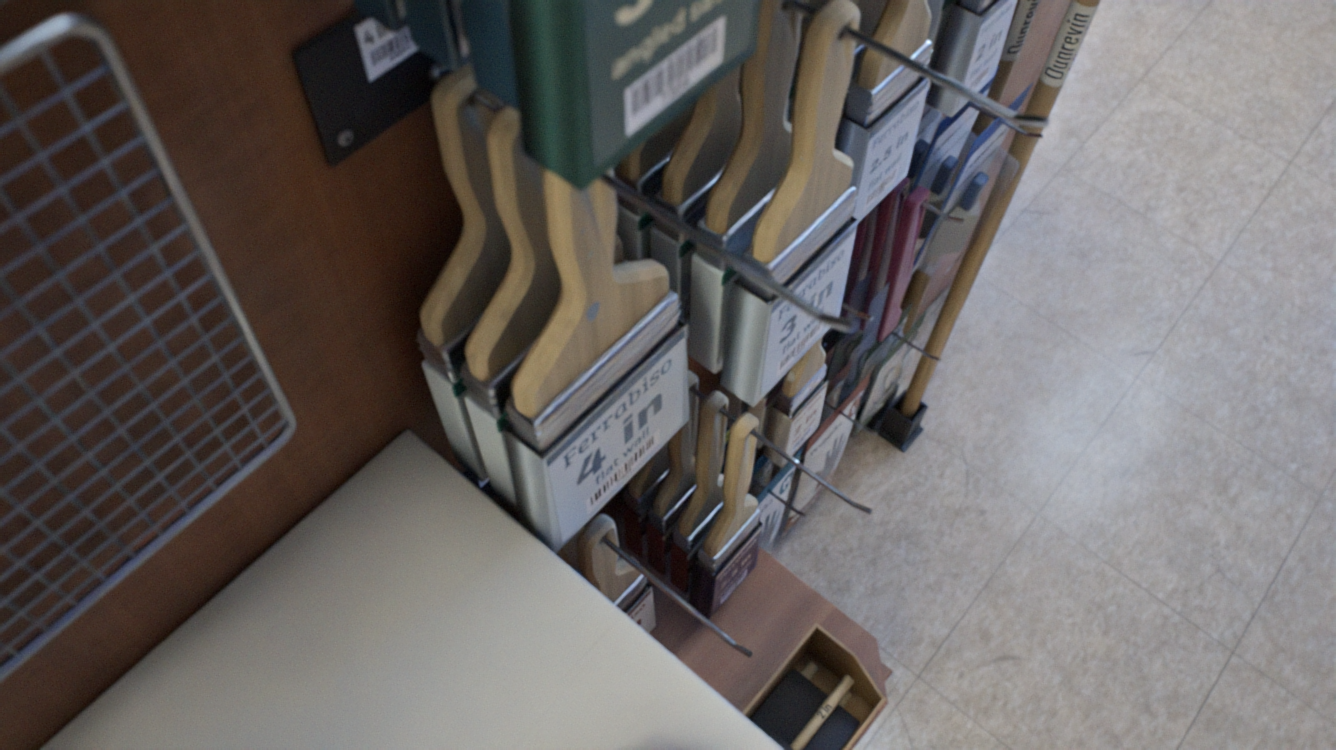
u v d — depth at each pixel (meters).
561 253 0.429
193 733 0.502
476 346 0.483
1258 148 1.884
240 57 0.358
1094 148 1.867
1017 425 1.559
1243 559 1.457
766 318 0.562
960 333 1.644
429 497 0.572
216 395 0.452
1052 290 1.695
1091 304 1.683
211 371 0.440
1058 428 1.559
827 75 0.460
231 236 0.404
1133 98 1.940
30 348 0.360
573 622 0.538
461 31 0.328
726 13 0.329
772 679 0.922
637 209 0.584
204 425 0.457
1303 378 1.622
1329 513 1.499
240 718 0.506
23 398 0.370
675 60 0.322
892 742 1.310
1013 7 0.723
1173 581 1.436
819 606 1.037
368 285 0.491
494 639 0.532
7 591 0.419
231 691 0.513
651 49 0.308
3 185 0.316
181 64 0.341
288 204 0.419
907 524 1.469
